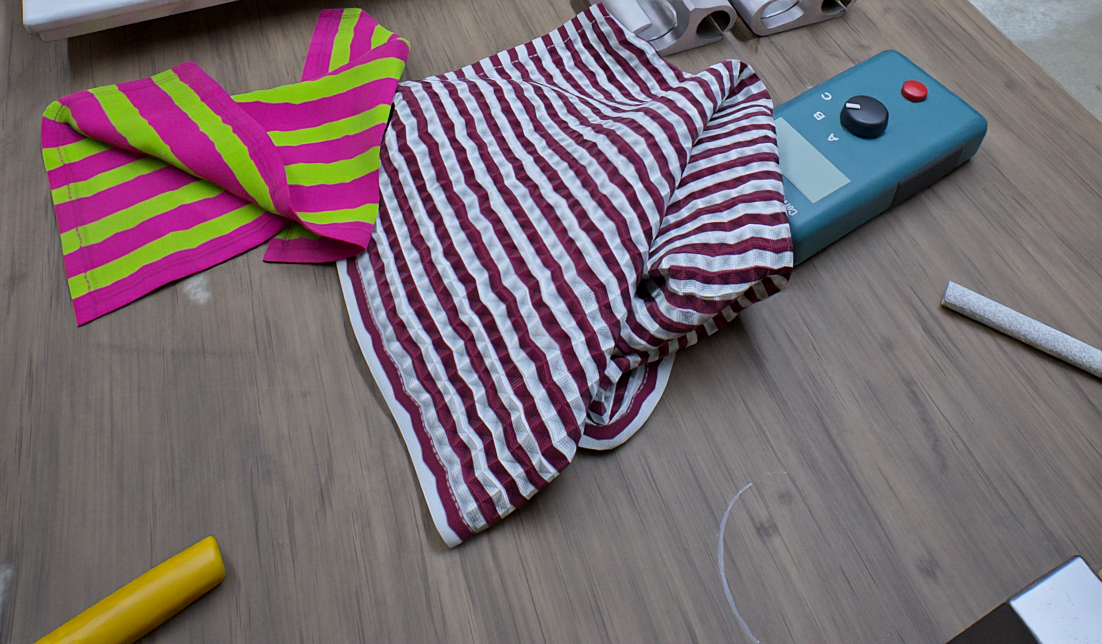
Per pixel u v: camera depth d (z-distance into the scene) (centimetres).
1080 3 176.1
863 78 50.5
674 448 39.1
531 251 40.7
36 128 50.5
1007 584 36.5
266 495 37.6
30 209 46.8
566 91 51.7
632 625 34.9
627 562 36.2
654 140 43.1
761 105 47.7
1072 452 40.0
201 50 54.8
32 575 35.9
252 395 40.3
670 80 52.6
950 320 43.8
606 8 55.0
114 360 41.4
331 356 41.5
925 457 39.4
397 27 56.7
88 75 53.2
